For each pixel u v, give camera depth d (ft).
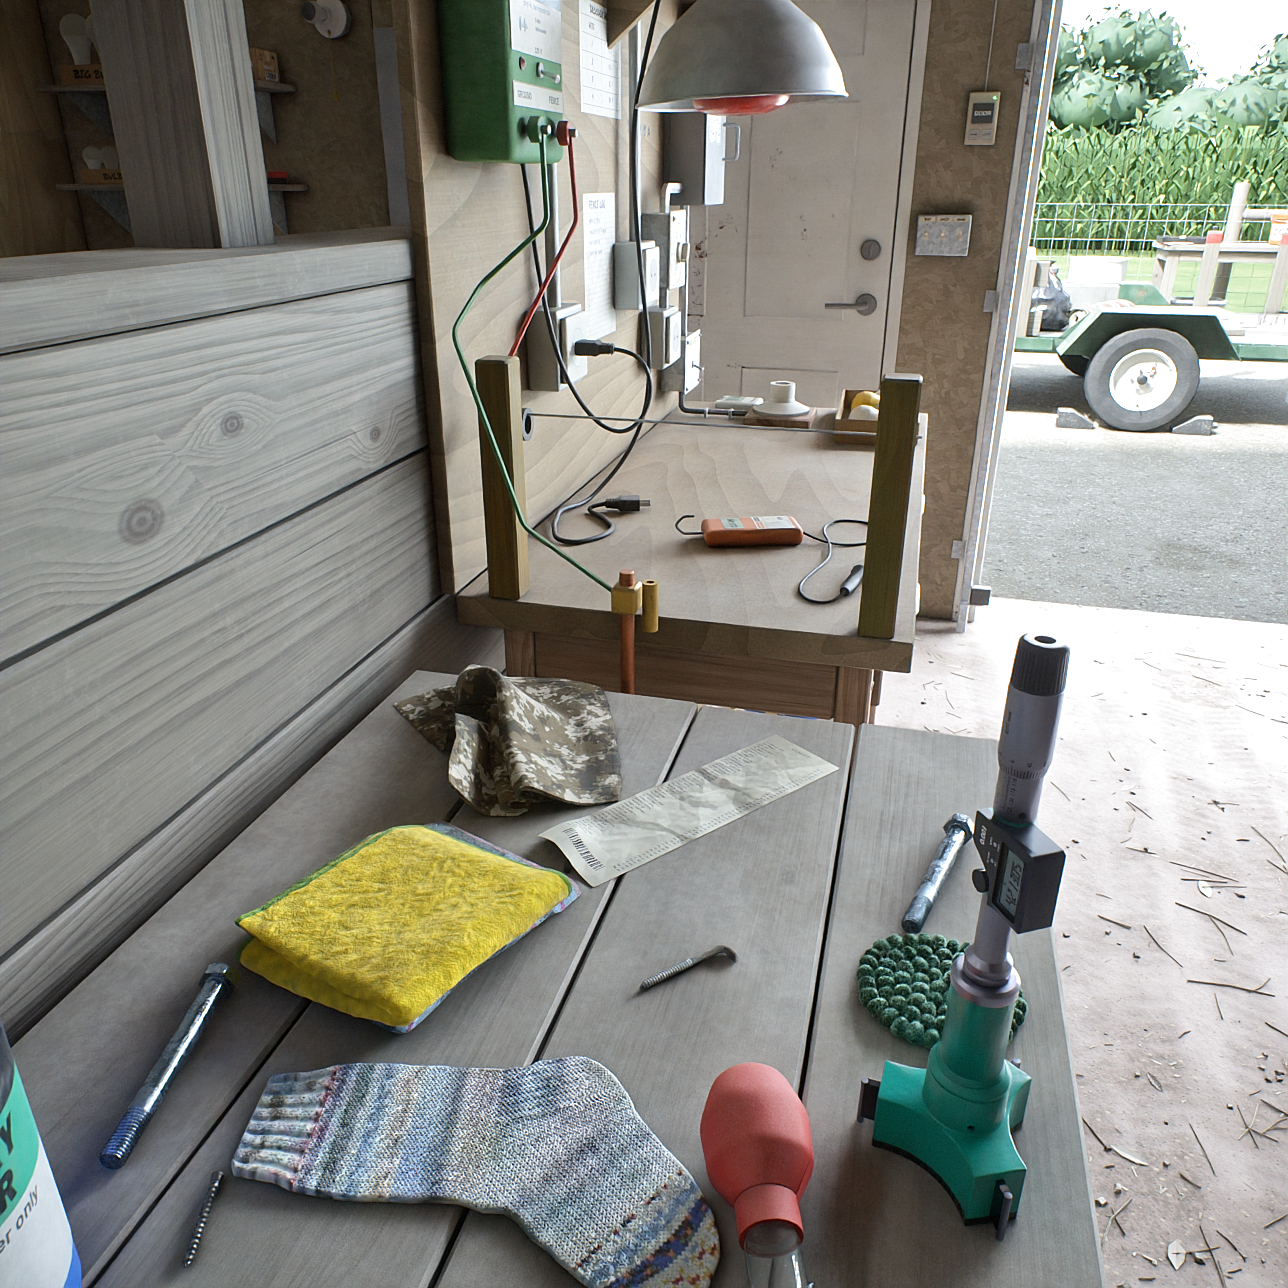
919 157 9.536
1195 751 8.636
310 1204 1.726
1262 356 18.939
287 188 10.811
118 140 2.839
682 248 5.961
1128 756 8.559
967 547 10.631
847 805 2.845
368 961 2.112
